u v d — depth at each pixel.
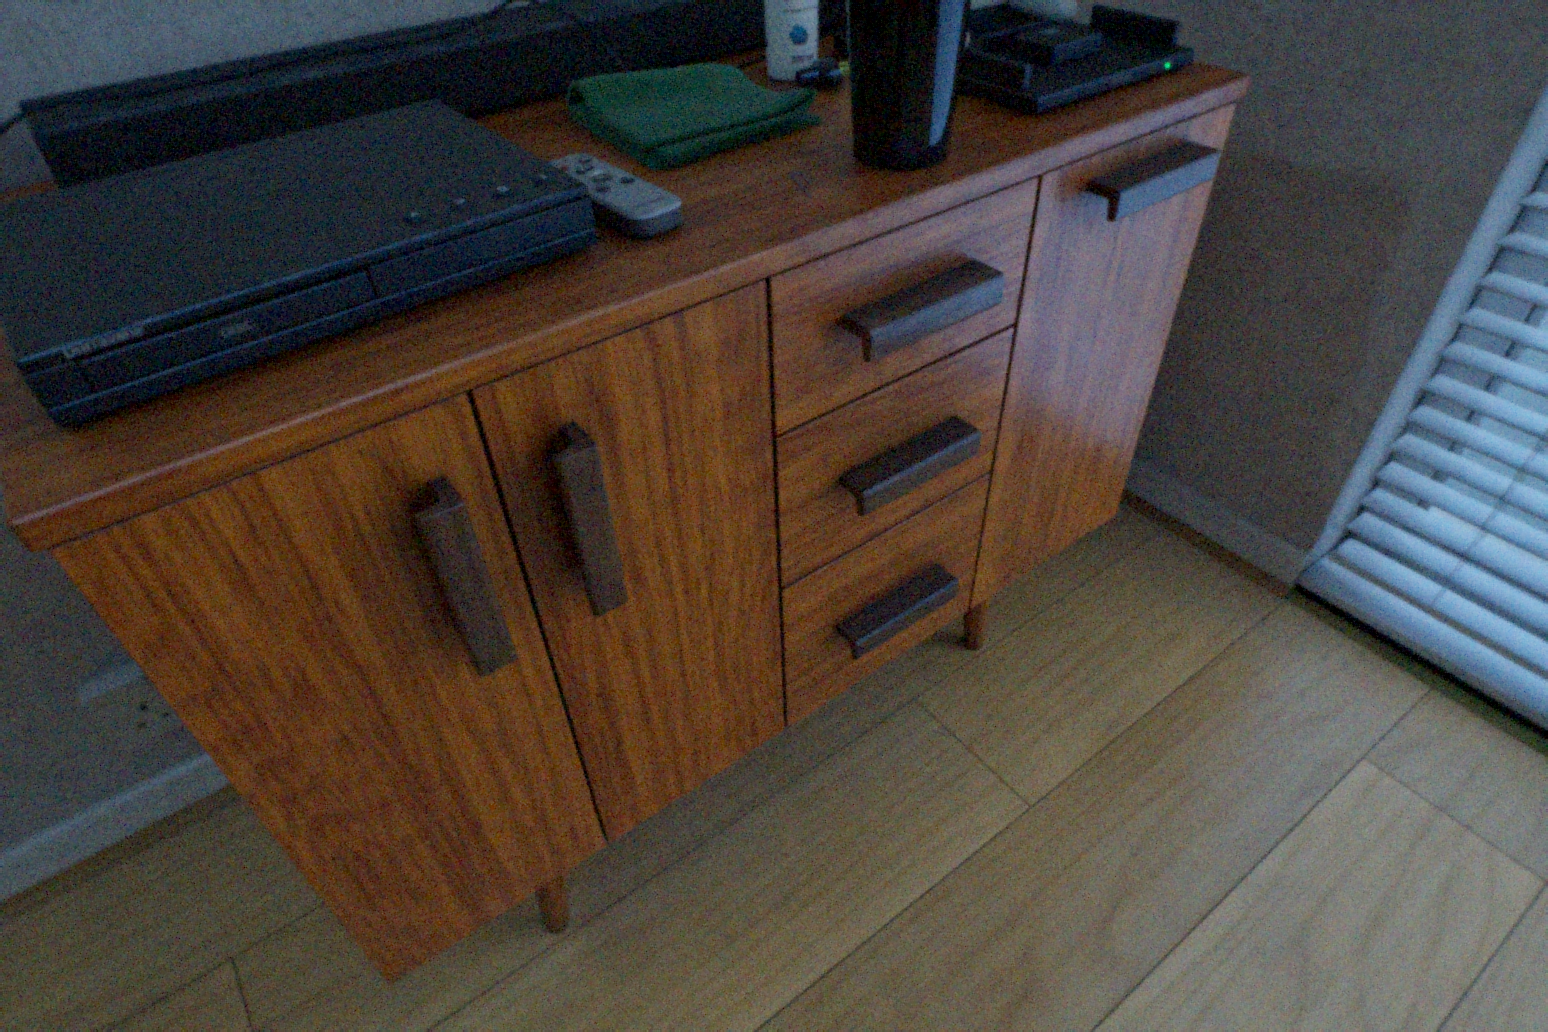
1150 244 0.810
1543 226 0.960
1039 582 1.287
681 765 0.797
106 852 1.014
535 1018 0.877
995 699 1.138
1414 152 0.924
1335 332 1.064
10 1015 0.898
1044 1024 0.856
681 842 1.009
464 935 0.735
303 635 0.495
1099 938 0.913
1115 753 1.073
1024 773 1.058
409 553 0.508
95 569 0.410
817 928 0.932
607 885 0.975
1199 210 0.830
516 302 0.504
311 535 0.466
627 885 0.974
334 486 0.459
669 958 0.915
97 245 0.481
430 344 0.472
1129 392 0.939
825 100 0.748
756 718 0.832
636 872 0.985
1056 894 0.949
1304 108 0.990
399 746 0.581
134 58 0.684
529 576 0.572
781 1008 0.875
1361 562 1.180
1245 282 1.128
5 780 0.919
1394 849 0.971
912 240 0.621
